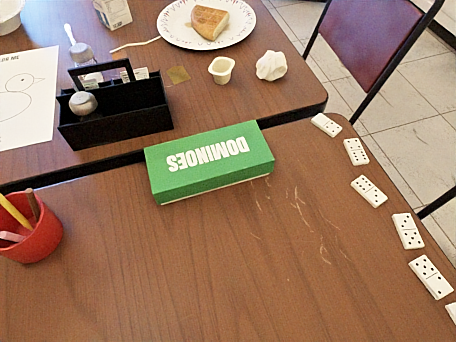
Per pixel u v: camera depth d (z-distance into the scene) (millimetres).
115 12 689
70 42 688
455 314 355
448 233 1189
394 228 424
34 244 380
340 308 369
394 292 377
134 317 368
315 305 371
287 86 591
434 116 1534
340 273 392
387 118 1531
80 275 397
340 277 389
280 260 403
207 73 618
